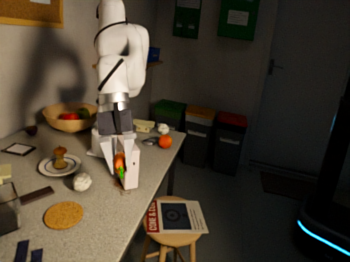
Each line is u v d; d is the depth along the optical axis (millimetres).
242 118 2525
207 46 2624
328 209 1612
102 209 682
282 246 1718
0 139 972
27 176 774
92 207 684
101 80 564
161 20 2686
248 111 2668
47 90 1218
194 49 2666
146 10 2362
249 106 2653
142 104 2666
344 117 1483
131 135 592
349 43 2416
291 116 2713
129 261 1449
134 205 717
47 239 565
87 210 671
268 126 2803
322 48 2486
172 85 2822
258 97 2594
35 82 1133
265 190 2346
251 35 2353
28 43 1060
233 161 2488
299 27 2496
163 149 1087
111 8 662
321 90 2576
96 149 944
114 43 612
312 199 1792
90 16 1480
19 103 1061
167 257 1511
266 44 2457
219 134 2453
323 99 2590
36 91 1147
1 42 936
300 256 1654
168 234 1030
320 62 2519
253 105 2640
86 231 602
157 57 2237
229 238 1726
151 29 2584
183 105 2688
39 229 588
